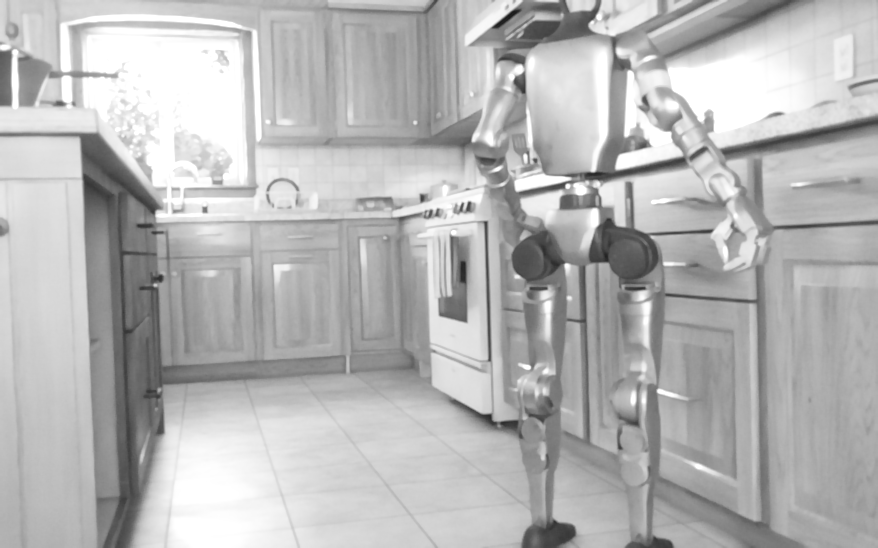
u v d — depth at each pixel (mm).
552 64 1858
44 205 1317
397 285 5022
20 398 1316
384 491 2503
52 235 1320
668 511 2233
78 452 1338
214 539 2125
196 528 2216
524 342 3051
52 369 1324
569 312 2660
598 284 2474
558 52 1853
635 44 1775
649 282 1864
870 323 1457
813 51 2439
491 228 3293
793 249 1638
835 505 1557
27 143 1306
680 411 2056
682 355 2038
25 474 1317
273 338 4826
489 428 3333
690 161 1683
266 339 4816
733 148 1812
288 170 5416
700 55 2987
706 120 2311
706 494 1959
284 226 4831
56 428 1326
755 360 1783
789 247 1649
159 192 5223
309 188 5457
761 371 1780
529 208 2952
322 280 4893
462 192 3549
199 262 4718
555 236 1885
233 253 4763
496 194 2022
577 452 2876
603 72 1805
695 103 3028
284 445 3149
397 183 5601
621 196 2302
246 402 4101
